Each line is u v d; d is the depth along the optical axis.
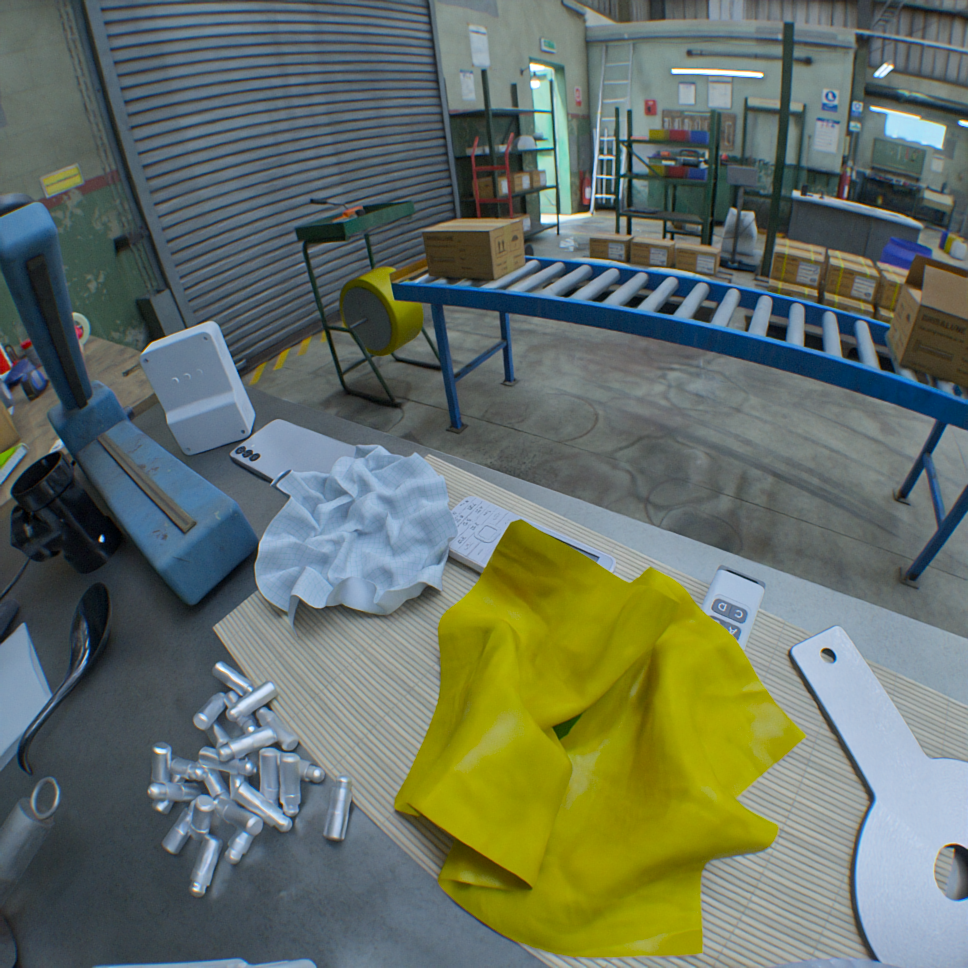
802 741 0.205
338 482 0.371
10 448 0.621
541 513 0.364
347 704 0.255
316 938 0.155
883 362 2.150
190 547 0.295
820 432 1.698
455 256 1.510
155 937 0.142
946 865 0.128
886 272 1.986
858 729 0.197
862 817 0.164
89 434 0.435
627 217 3.663
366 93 2.549
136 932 0.141
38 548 0.313
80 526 0.337
